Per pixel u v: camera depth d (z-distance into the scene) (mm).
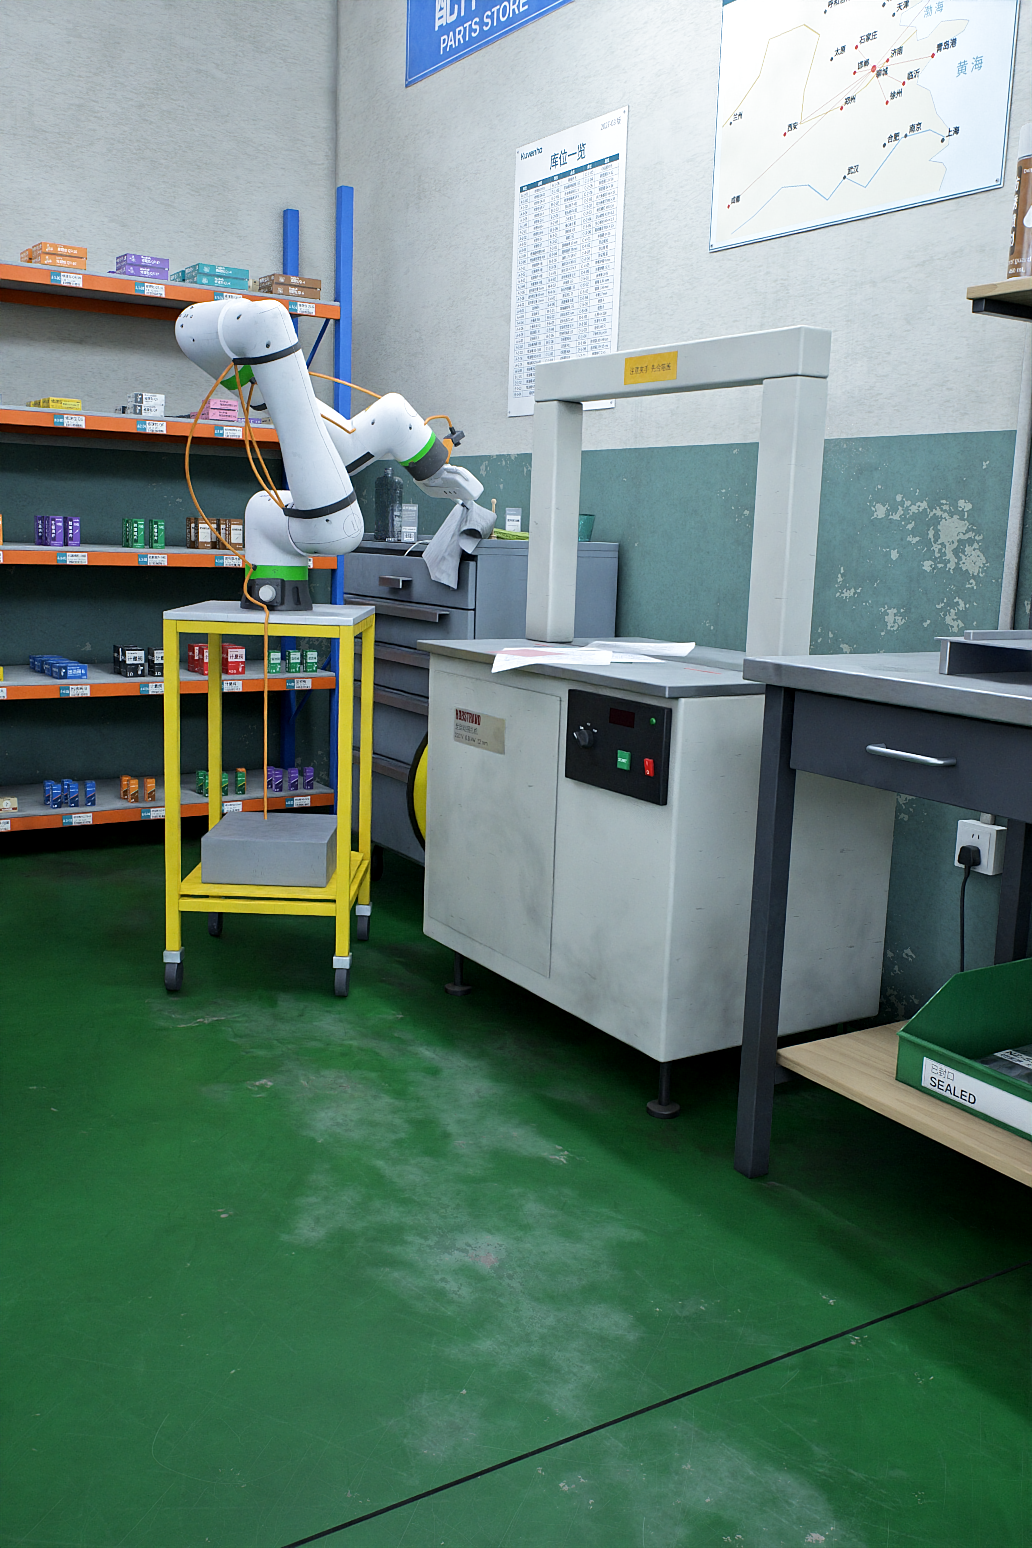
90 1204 2044
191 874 3081
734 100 3017
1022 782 1707
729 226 3055
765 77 2933
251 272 4575
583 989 2521
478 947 2832
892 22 2639
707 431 3165
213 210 4476
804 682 1982
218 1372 1653
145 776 4647
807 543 2349
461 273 4026
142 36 4274
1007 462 2488
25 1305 1778
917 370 2646
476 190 3929
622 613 3479
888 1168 2254
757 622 2400
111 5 4212
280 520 2902
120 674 4219
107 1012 2833
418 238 4224
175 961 2951
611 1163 2237
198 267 4055
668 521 3303
